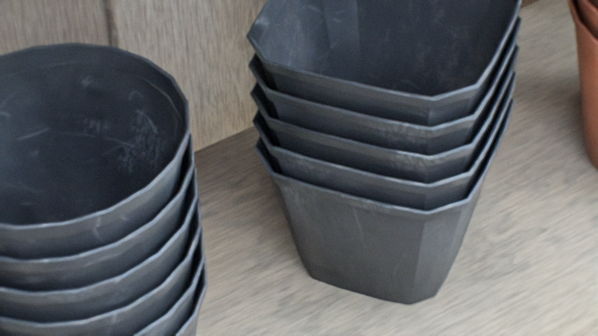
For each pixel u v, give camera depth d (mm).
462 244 561
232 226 573
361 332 525
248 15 632
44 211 466
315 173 491
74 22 575
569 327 523
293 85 468
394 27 533
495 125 494
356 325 528
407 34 532
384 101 454
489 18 511
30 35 566
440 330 525
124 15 589
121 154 455
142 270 401
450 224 495
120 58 436
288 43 505
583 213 572
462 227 516
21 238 377
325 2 528
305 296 541
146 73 432
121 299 406
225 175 598
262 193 589
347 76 545
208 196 588
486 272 548
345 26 535
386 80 545
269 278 549
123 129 449
